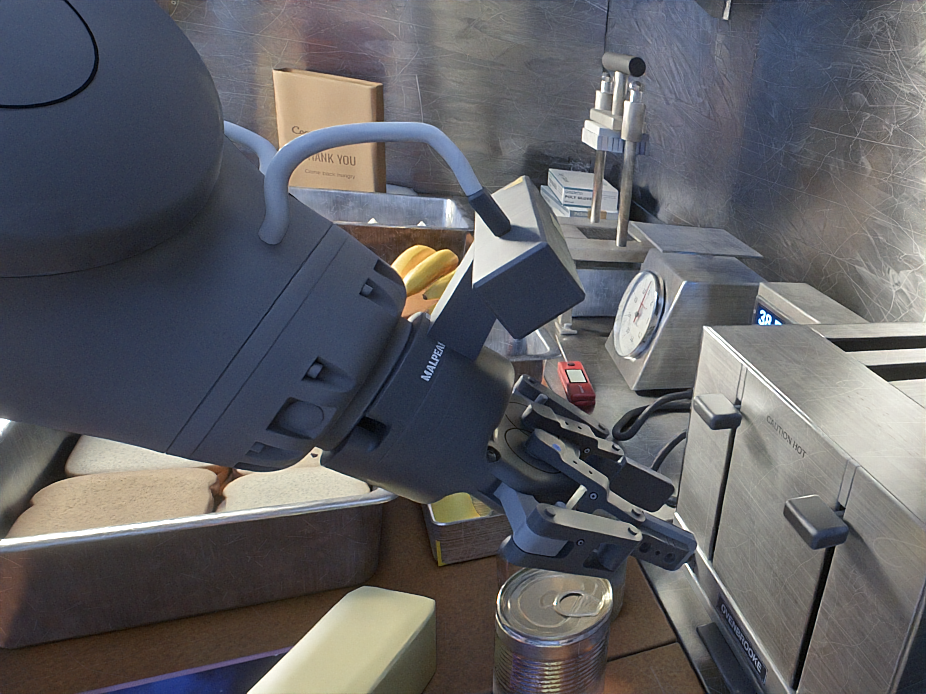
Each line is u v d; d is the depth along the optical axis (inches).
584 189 65.05
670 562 13.53
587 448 14.11
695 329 38.09
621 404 36.66
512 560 10.68
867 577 15.14
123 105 7.06
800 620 17.63
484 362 11.47
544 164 78.13
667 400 32.67
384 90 67.58
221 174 8.66
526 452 12.06
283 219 8.85
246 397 8.81
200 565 18.83
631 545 12.06
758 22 46.97
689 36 56.77
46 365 7.68
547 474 11.92
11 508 19.40
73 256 6.99
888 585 14.52
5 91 6.29
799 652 17.83
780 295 33.29
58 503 19.73
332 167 53.10
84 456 22.43
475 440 10.93
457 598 22.08
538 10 71.47
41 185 6.51
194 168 7.69
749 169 48.89
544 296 9.30
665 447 30.01
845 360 21.54
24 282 6.99
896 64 35.14
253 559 19.48
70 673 17.43
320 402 9.34
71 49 6.76
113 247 7.23
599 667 17.55
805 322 31.38
